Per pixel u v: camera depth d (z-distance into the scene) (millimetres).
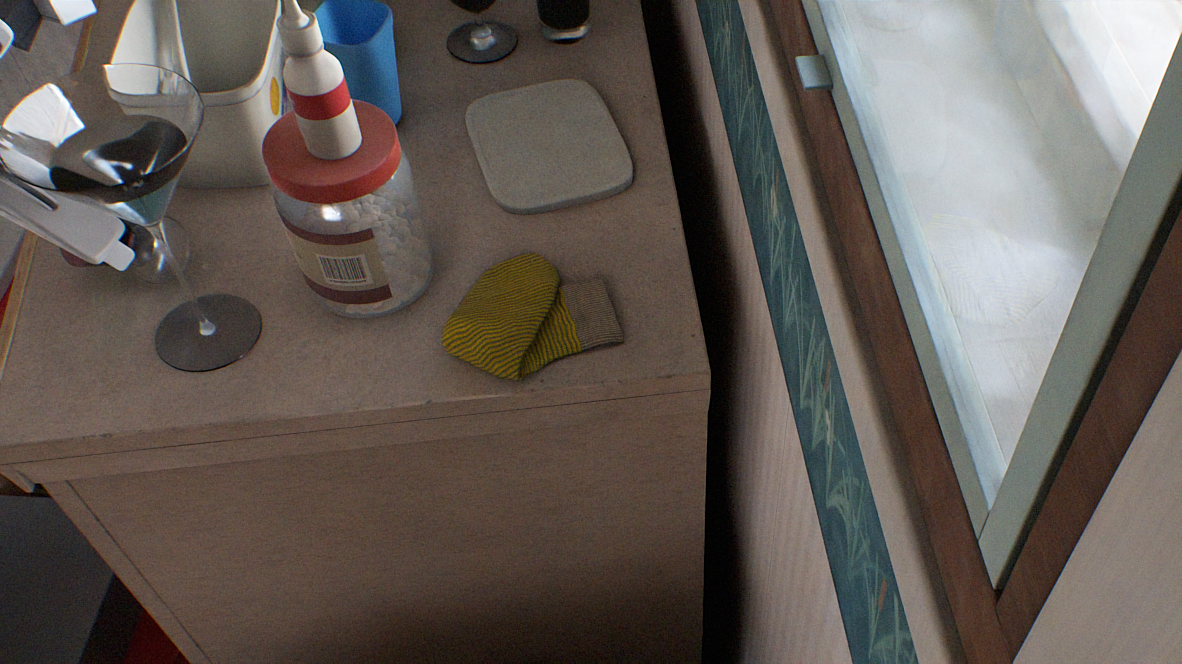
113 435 827
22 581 1478
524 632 1195
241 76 1027
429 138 1017
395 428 871
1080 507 316
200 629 1091
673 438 956
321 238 821
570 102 1037
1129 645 277
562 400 872
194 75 1018
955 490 426
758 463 998
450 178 988
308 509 959
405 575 1068
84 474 869
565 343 874
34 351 869
